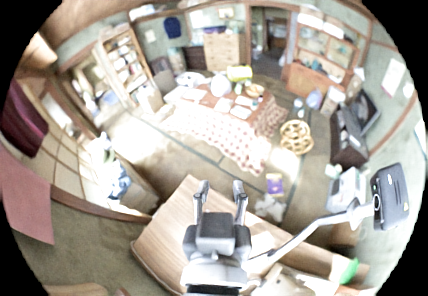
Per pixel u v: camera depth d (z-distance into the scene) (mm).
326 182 1040
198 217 112
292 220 936
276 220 970
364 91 562
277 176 1193
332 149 1166
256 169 1260
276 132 1510
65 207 225
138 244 399
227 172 1311
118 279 186
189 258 75
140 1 742
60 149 435
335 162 1068
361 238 318
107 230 391
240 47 1947
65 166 412
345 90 1117
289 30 1202
